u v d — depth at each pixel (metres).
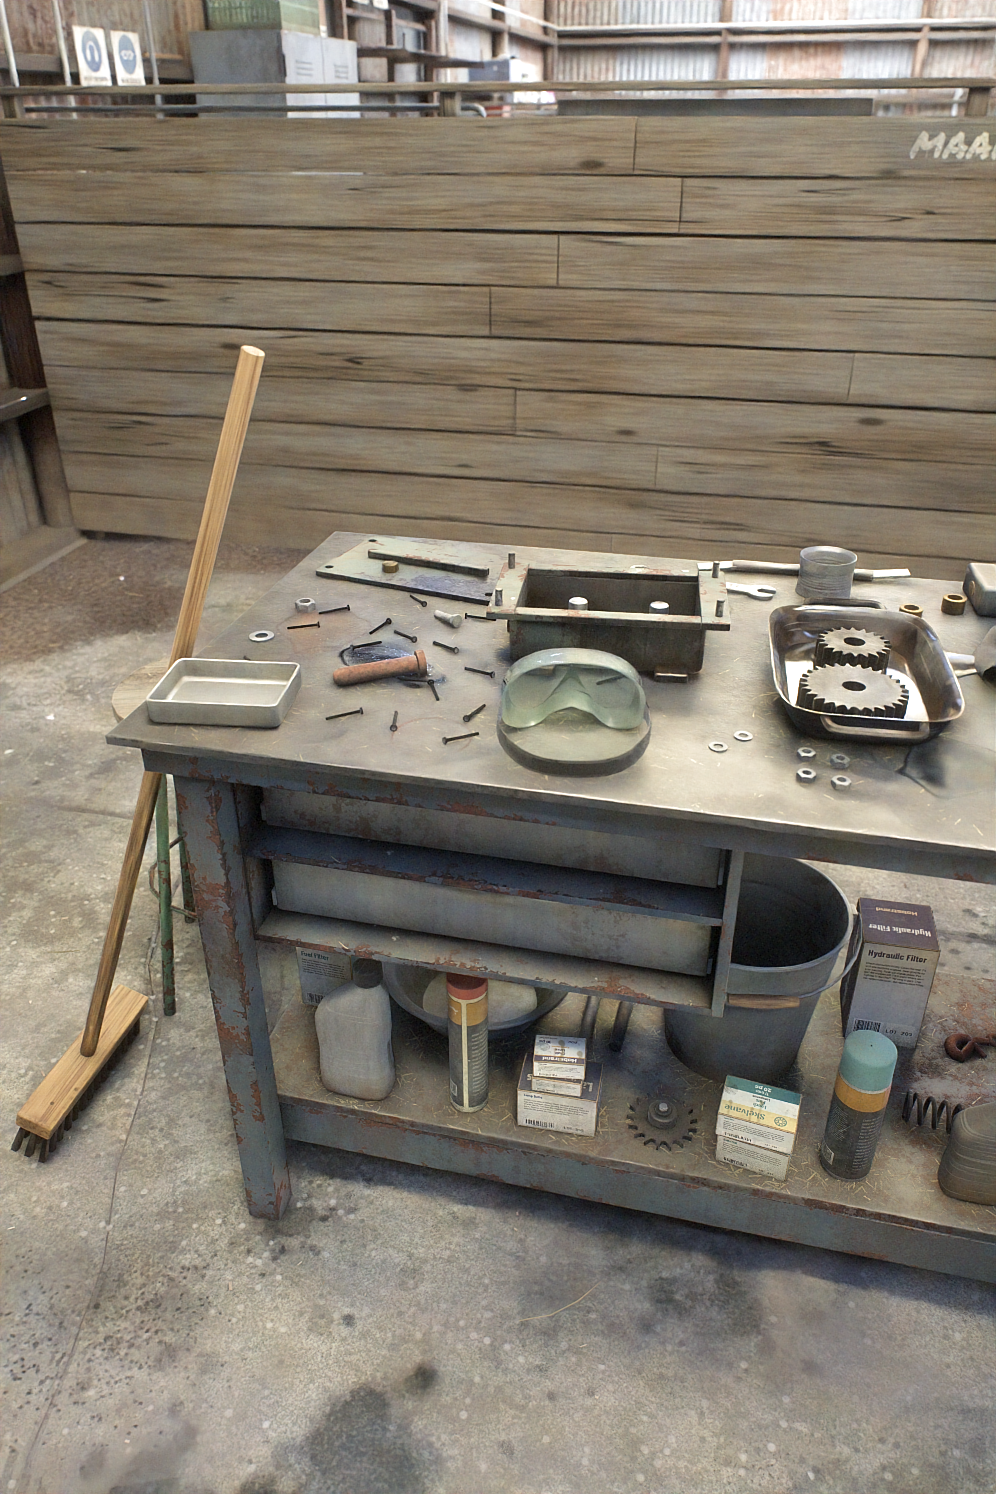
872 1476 1.329
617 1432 1.375
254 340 3.710
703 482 3.580
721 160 3.124
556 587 1.435
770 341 3.325
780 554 3.635
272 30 4.517
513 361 3.538
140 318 3.769
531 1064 1.525
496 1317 1.507
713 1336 1.482
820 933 1.604
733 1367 1.446
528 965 1.363
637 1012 1.712
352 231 3.461
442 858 1.331
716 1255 1.588
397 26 7.349
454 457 3.742
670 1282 1.551
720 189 3.160
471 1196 1.675
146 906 2.293
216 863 1.311
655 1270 1.567
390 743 1.179
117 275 3.716
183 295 3.693
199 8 4.961
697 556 3.706
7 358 3.999
